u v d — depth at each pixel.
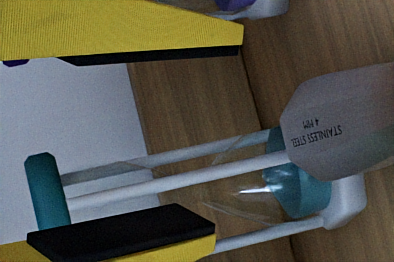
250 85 0.376
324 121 0.219
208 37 0.134
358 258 0.291
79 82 0.380
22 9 0.109
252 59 0.364
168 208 0.153
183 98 0.368
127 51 0.123
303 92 0.235
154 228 0.144
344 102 0.210
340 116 0.213
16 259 0.130
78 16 0.115
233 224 0.361
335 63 0.274
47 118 0.374
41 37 0.112
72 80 0.380
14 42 0.110
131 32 0.123
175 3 0.375
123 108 0.381
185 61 0.371
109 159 0.376
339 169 0.227
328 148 0.220
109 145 0.377
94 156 0.375
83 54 0.118
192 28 0.131
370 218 0.273
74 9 0.115
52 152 0.372
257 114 0.373
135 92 0.371
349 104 0.208
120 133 0.379
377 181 0.261
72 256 0.129
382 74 0.202
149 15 0.124
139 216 0.148
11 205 0.365
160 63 0.369
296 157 0.237
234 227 0.361
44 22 0.112
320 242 0.328
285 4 0.302
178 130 0.365
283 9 0.303
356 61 0.257
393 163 0.226
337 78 0.220
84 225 0.141
